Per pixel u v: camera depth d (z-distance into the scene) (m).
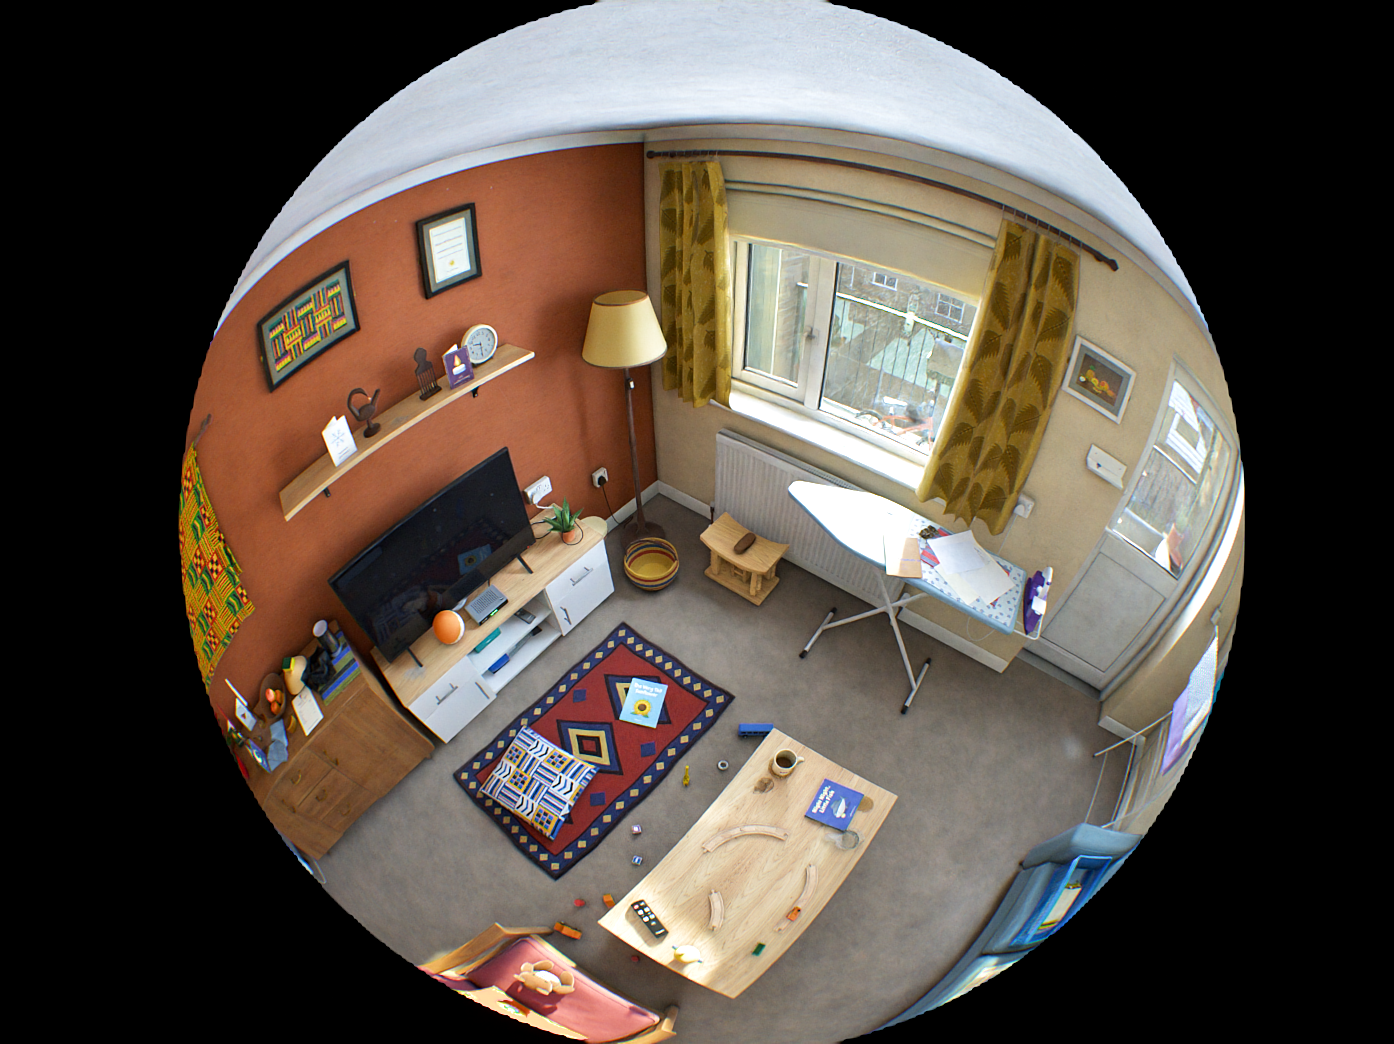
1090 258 0.993
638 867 1.655
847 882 1.580
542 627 2.475
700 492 3.130
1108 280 0.987
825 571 2.674
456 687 1.833
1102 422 1.328
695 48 0.318
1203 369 0.747
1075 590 2.010
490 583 2.145
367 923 0.866
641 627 2.594
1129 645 1.839
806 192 1.595
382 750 1.527
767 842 1.408
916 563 1.757
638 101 0.772
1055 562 1.791
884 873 1.590
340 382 1.267
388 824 1.565
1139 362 1.065
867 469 2.240
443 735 1.905
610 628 2.582
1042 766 1.851
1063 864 1.085
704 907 1.217
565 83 0.444
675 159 1.780
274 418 1.044
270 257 0.630
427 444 1.752
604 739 2.110
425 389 1.599
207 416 0.660
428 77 0.138
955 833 1.684
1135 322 0.988
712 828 1.451
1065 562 1.751
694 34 0.252
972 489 1.831
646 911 1.181
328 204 0.652
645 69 0.429
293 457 1.188
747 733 2.121
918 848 1.661
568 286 1.981
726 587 2.800
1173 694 1.410
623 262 2.168
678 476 3.176
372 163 0.485
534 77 0.350
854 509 1.988
